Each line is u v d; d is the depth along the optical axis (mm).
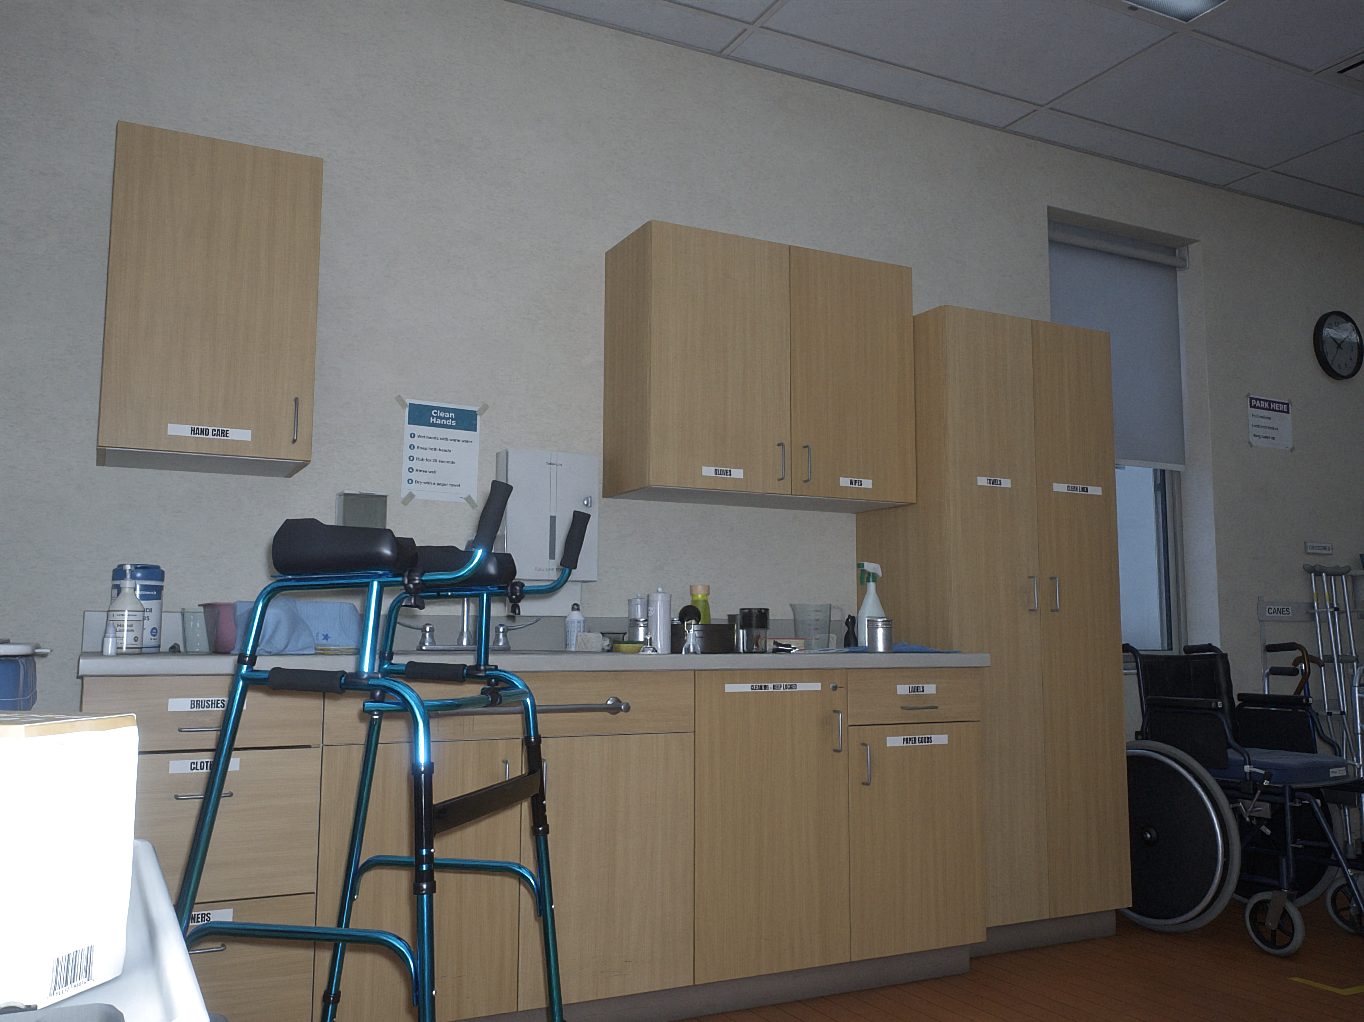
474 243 3365
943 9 3531
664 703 2837
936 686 3222
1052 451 3674
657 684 2834
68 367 2851
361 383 3176
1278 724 3980
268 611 2492
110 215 2928
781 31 3664
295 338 2784
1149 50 3763
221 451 2682
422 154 3319
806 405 3442
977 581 3481
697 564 3596
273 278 2774
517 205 3438
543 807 1974
